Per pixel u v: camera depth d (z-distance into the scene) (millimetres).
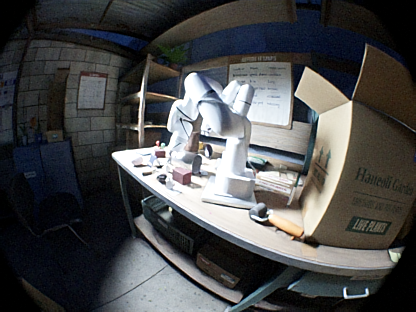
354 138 136
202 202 403
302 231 207
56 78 672
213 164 809
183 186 498
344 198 155
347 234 137
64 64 752
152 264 770
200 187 503
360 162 129
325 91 190
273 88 818
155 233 898
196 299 516
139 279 599
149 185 480
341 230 151
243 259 550
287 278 207
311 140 665
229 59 982
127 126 1244
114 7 601
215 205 392
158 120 1740
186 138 604
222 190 429
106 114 1506
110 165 1483
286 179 602
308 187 346
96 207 1257
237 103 588
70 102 1017
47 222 369
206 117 352
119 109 1656
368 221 98
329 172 214
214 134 1222
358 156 132
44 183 636
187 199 412
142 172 542
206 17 705
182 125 585
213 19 725
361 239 101
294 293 284
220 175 433
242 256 573
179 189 465
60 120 864
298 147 785
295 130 783
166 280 649
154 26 1210
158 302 448
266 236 256
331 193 180
